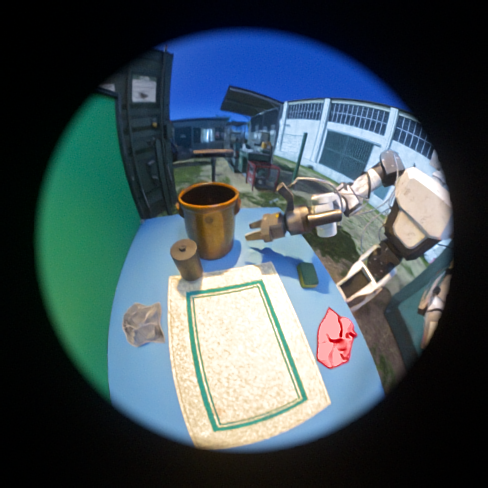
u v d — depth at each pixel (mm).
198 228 340
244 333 275
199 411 101
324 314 319
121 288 289
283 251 512
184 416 80
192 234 362
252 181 2666
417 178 108
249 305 336
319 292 380
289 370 198
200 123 5170
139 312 234
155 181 1293
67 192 91
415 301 420
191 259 289
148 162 1064
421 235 131
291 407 115
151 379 133
